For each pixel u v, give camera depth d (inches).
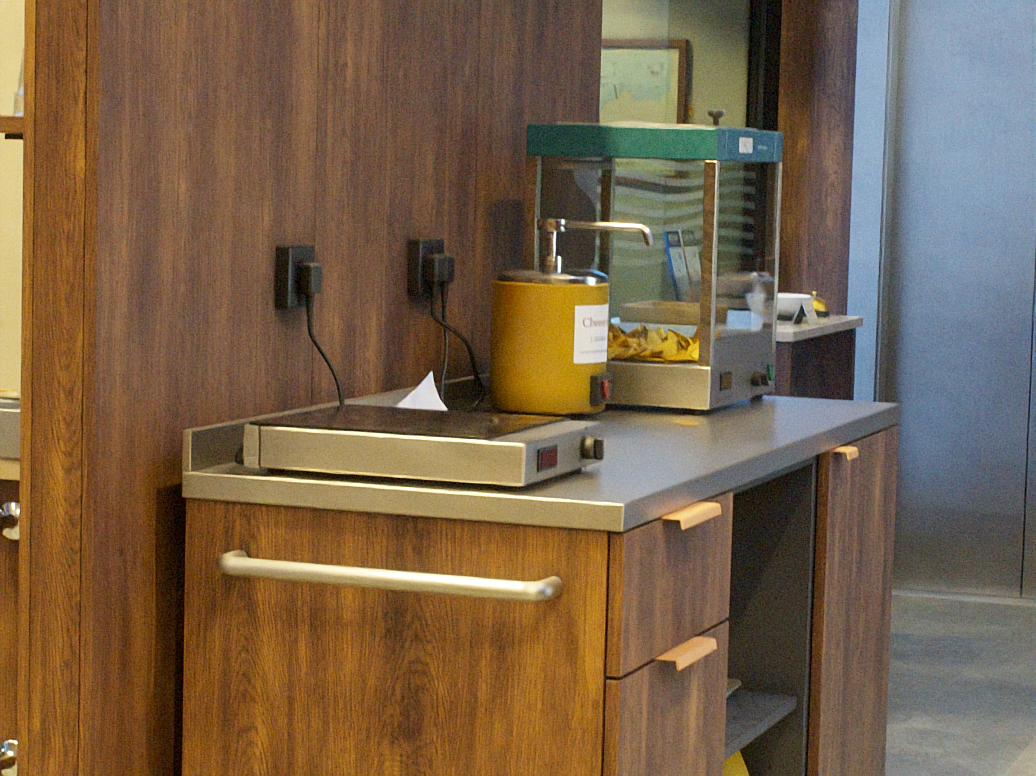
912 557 316.47
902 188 313.66
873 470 164.49
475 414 131.10
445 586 117.68
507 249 169.96
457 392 156.29
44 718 122.96
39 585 122.53
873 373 312.01
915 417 315.11
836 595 156.90
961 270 311.90
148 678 127.21
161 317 126.43
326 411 130.62
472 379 158.47
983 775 221.32
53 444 121.73
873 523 165.33
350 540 122.22
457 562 120.42
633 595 119.29
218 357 132.31
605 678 118.67
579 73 181.22
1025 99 307.83
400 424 125.28
